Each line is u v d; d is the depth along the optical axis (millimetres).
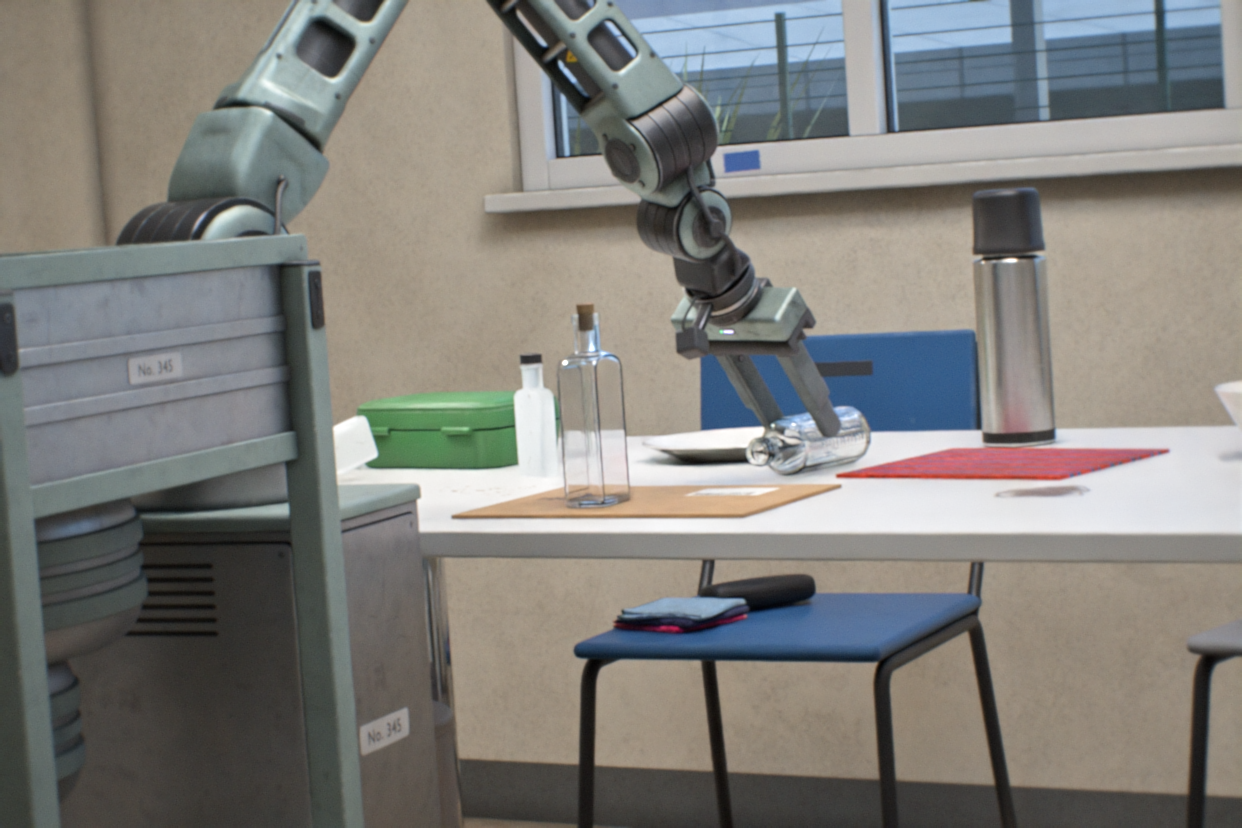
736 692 4291
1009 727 4072
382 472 2998
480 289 4447
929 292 4064
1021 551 2158
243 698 2200
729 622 3503
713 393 3783
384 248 4530
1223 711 3907
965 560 2182
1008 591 4050
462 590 4523
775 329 2565
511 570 4472
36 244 4661
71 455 1810
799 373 2622
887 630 3361
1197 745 3186
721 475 2730
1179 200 3863
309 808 2187
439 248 4477
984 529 2182
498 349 4441
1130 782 3987
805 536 2249
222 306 1993
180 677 2221
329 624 2088
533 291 4398
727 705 4302
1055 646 4023
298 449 2082
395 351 4540
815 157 4159
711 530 2294
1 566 1713
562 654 4441
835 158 4143
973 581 3610
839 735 4211
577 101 2513
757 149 4206
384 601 2277
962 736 4110
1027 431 2805
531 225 4387
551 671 4455
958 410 3629
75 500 1808
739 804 4307
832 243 4133
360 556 2241
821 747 4228
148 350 1900
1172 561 2098
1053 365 3980
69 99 4741
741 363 2670
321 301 2085
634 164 2469
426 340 4508
